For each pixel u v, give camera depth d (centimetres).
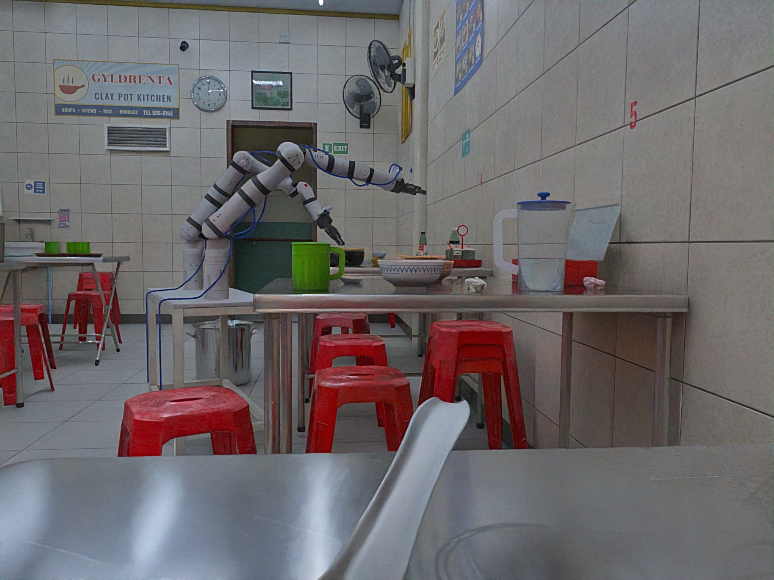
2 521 20.1
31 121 615.0
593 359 173.7
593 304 122.4
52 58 612.9
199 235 289.6
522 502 22.1
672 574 17.3
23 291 625.9
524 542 19.1
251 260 783.8
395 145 656.2
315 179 649.7
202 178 637.0
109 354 459.6
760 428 106.7
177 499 22.0
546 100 211.3
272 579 16.8
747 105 110.3
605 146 166.5
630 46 152.9
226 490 22.8
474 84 314.6
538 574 17.2
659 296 123.9
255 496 22.3
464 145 336.4
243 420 149.4
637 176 149.2
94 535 19.2
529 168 228.9
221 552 18.2
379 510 15.6
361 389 172.1
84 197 625.8
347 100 647.3
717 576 17.2
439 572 17.2
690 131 127.6
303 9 633.2
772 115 104.1
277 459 26.2
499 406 243.3
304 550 18.4
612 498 22.5
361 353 245.4
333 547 18.6
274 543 18.8
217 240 245.2
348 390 171.5
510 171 252.7
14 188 617.9
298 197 297.8
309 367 338.1
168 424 138.4
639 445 148.0
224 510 21.1
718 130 118.4
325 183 651.1
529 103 229.1
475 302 119.5
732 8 114.4
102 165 625.4
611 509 21.6
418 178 466.6
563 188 195.9
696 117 125.5
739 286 112.3
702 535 19.7
